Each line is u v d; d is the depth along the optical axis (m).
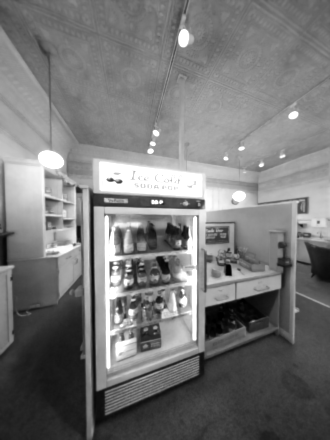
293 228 1.194
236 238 1.839
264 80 1.608
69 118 2.212
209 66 1.461
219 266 1.373
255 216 1.557
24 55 1.363
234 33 1.202
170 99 1.862
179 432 0.708
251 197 5.131
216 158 3.627
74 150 3.107
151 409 0.794
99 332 0.697
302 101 1.893
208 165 4.078
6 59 1.375
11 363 1.047
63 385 0.908
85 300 0.659
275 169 4.369
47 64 1.442
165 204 0.800
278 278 1.253
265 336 1.290
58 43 1.271
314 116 2.168
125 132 2.567
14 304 1.625
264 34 1.209
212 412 0.781
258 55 1.363
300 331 1.348
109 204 0.702
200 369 0.915
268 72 1.520
